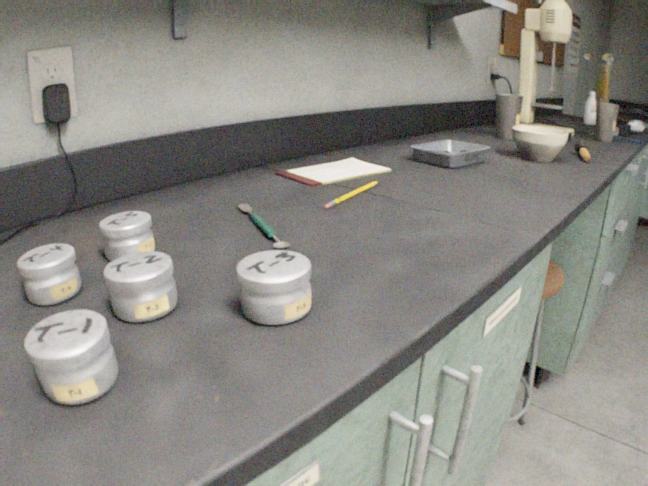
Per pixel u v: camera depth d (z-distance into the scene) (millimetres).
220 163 877
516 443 1270
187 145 811
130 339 343
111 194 725
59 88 591
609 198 1167
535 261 610
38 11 552
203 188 787
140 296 358
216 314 384
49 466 210
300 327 366
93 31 632
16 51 548
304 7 938
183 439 245
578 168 964
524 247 519
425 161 963
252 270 363
